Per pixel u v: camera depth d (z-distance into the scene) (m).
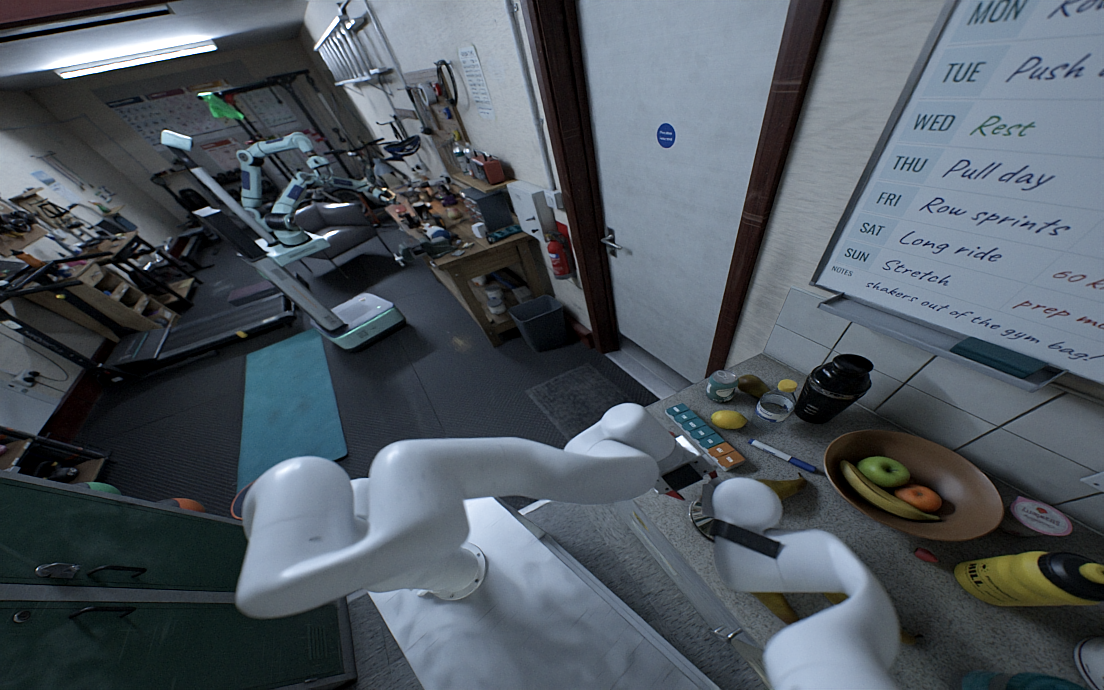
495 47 1.288
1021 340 0.563
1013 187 0.476
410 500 0.327
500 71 1.356
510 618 0.700
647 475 0.462
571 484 0.419
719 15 0.742
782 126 0.656
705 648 1.211
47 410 2.529
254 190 2.235
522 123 1.452
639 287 1.680
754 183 0.767
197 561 1.072
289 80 4.404
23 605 0.720
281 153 6.266
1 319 2.412
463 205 2.636
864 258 0.681
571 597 0.709
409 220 2.412
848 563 0.373
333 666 1.249
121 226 4.615
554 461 0.427
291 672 1.107
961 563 0.625
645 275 1.575
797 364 0.990
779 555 0.409
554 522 1.607
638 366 2.231
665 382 2.090
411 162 3.909
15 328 2.475
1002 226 0.506
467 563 0.729
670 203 1.184
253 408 2.545
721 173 0.960
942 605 0.598
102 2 1.616
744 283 0.961
